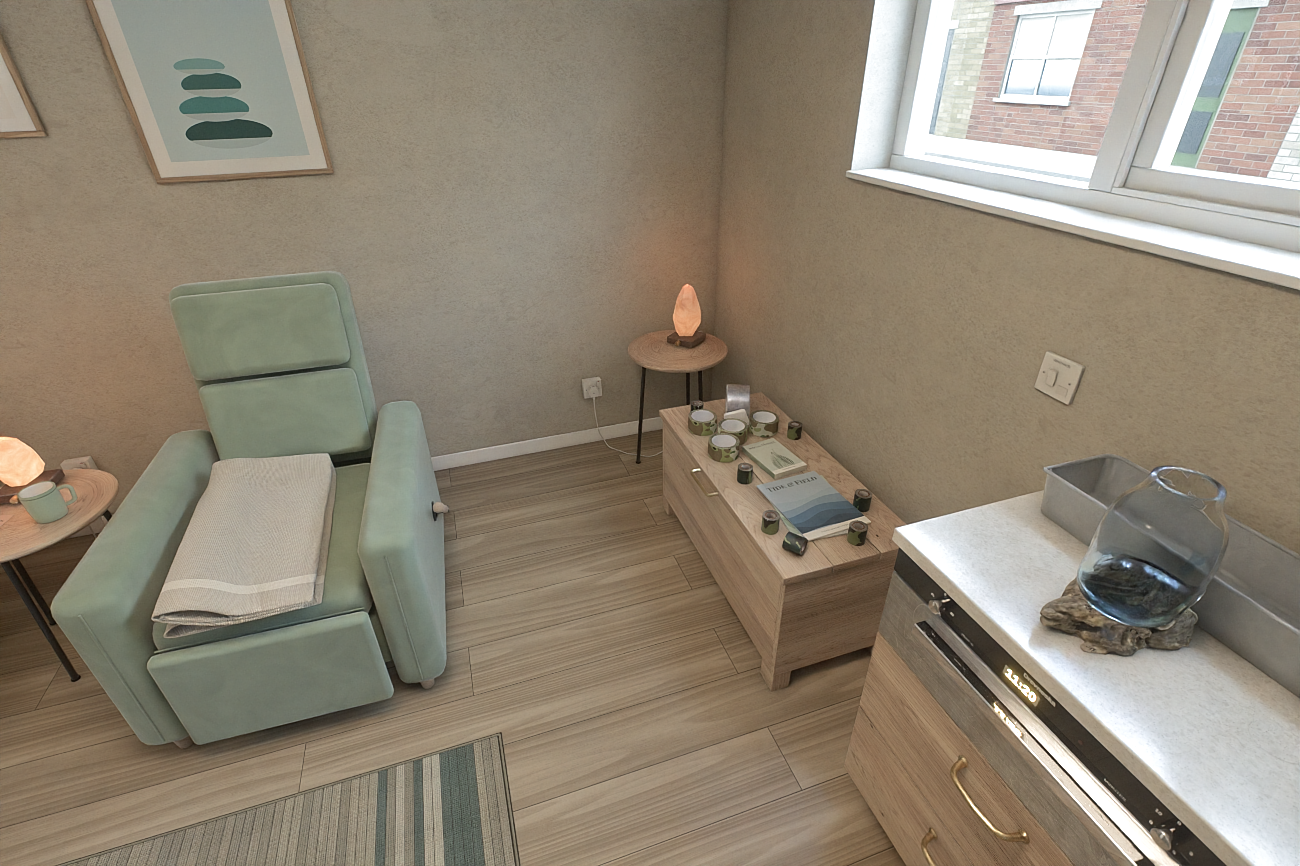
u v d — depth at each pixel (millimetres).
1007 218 1345
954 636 1040
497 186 2363
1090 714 807
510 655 1950
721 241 2723
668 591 2175
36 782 1624
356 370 2034
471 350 2639
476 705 1799
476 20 2094
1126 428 1180
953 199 1453
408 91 2129
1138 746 766
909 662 1171
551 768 1635
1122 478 1155
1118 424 1193
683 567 2277
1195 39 1093
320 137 2098
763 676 1855
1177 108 1145
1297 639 801
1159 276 1079
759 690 1827
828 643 1795
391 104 2132
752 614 1852
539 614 2093
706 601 2132
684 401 3114
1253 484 1001
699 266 2786
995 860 1040
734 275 2660
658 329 2873
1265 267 930
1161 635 879
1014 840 961
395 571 1560
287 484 1903
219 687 1533
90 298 2126
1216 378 1024
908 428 1769
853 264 1877
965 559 1056
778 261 2292
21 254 2010
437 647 1744
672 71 2364
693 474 2001
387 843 1479
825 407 2162
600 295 2704
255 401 1936
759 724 1734
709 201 2656
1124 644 874
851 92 1751
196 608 1416
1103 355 1197
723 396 3003
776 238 2277
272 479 1893
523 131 2301
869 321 1852
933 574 1051
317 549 1664
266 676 1558
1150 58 1149
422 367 2607
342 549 1700
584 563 2304
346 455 2102
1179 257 1029
